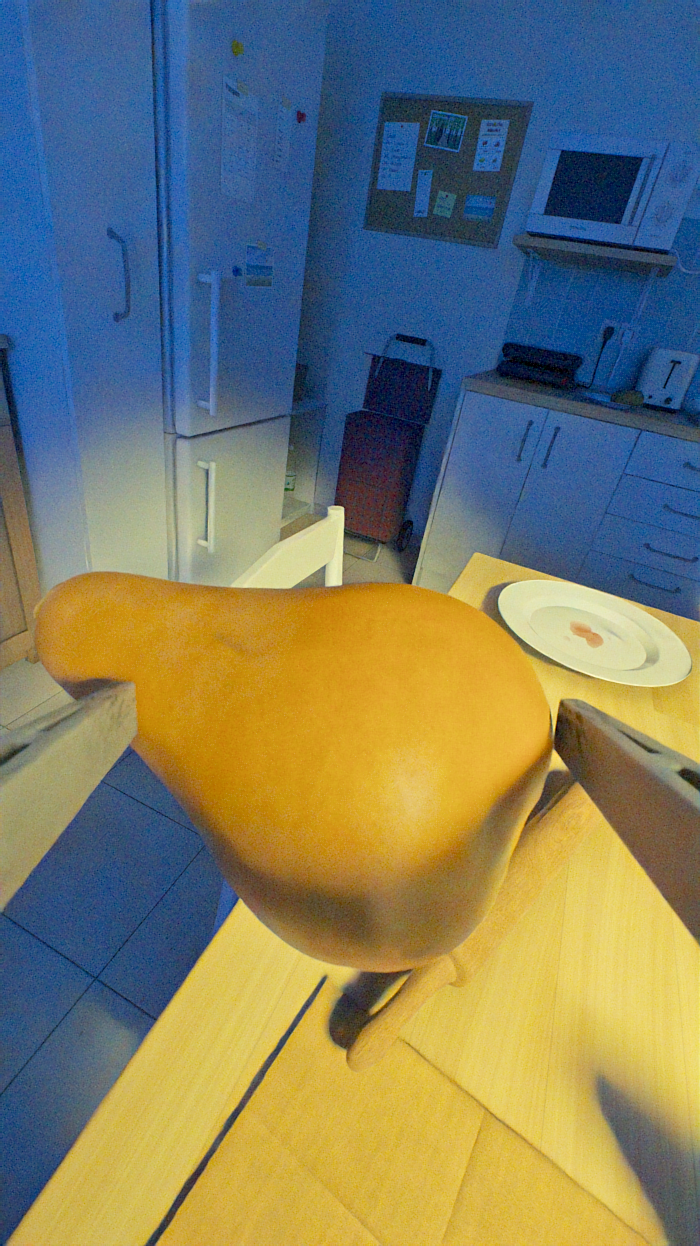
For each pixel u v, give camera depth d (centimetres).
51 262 107.2
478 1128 27.8
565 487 190.8
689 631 81.6
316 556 74.1
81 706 8.2
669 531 183.2
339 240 238.0
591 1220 25.6
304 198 160.4
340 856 6.9
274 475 201.9
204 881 114.0
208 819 8.3
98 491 136.4
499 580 86.6
